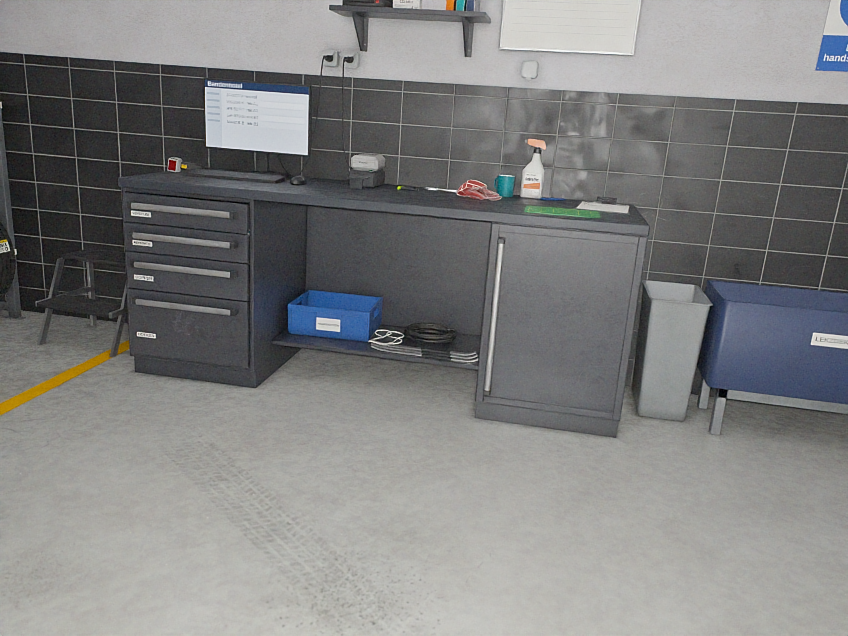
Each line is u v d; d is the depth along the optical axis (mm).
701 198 3371
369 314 3446
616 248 2806
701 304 3094
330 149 3641
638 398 3313
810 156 3244
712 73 3238
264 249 3227
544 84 3379
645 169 3384
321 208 3695
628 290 2839
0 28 3815
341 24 3483
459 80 3446
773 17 3141
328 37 3510
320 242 3744
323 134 3628
